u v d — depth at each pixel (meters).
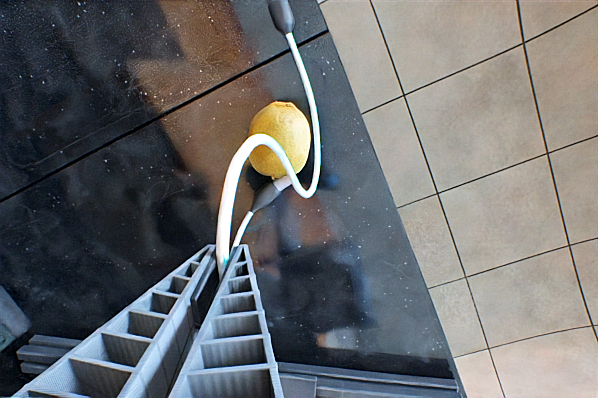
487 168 1.166
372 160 0.307
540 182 1.161
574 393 1.435
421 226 1.264
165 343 0.093
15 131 0.338
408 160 1.188
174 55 0.296
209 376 0.079
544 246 1.236
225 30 0.285
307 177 0.319
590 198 1.161
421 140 1.161
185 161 0.328
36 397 0.076
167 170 0.333
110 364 0.082
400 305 0.355
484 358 1.430
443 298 1.355
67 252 0.380
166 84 0.305
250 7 0.276
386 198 0.318
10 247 0.388
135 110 0.317
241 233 0.329
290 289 0.364
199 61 0.295
